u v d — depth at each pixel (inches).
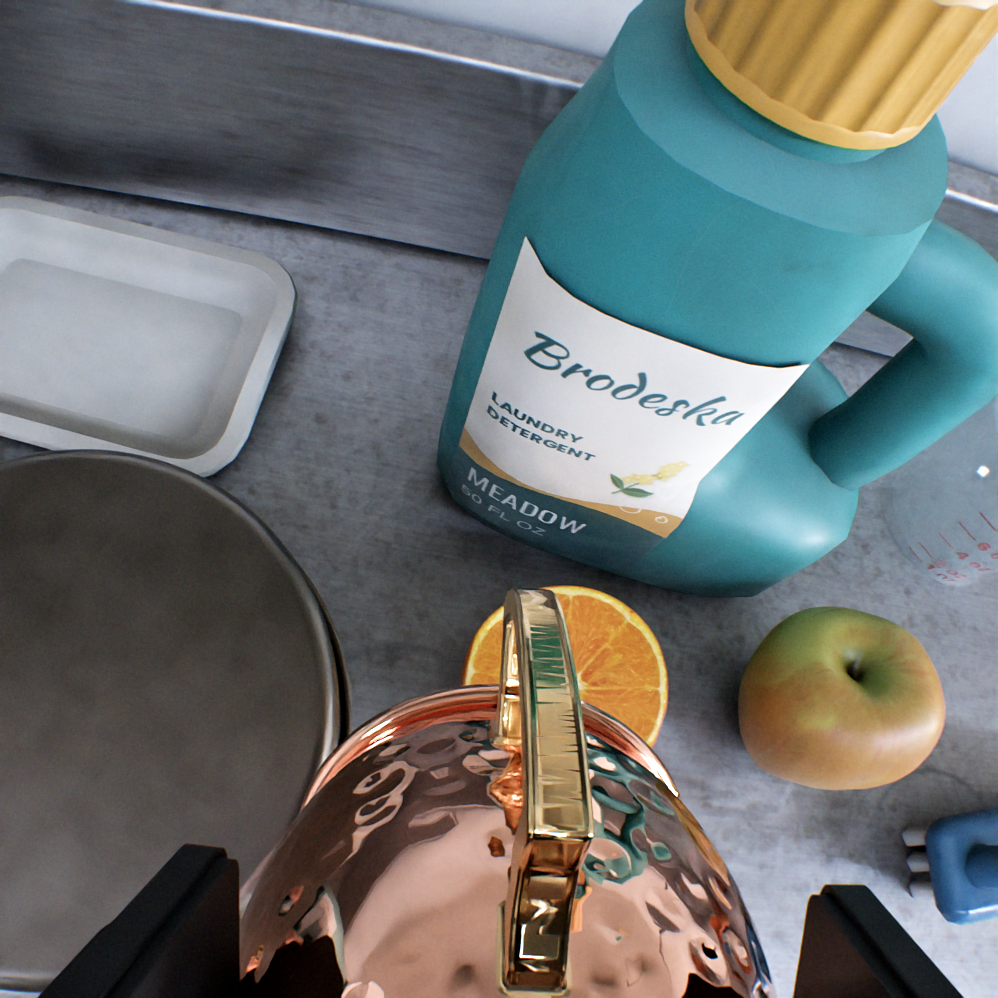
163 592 7.91
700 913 4.30
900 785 12.68
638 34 6.33
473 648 11.06
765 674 10.96
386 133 11.92
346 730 9.03
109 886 6.96
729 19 5.32
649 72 6.14
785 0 4.90
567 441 9.26
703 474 9.73
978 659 13.67
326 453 12.95
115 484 8.18
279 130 12.07
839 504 11.09
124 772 7.31
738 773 12.33
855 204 6.04
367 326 13.81
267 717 7.70
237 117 11.88
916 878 12.15
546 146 7.72
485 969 3.65
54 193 13.73
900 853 12.31
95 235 12.93
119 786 7.26
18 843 6.94
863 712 10.12
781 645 11.03
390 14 10.56
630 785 5.21
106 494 8.13
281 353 13.39
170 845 7.17
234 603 8.00
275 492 12.60
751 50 5.30
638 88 6.11
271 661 7.88
